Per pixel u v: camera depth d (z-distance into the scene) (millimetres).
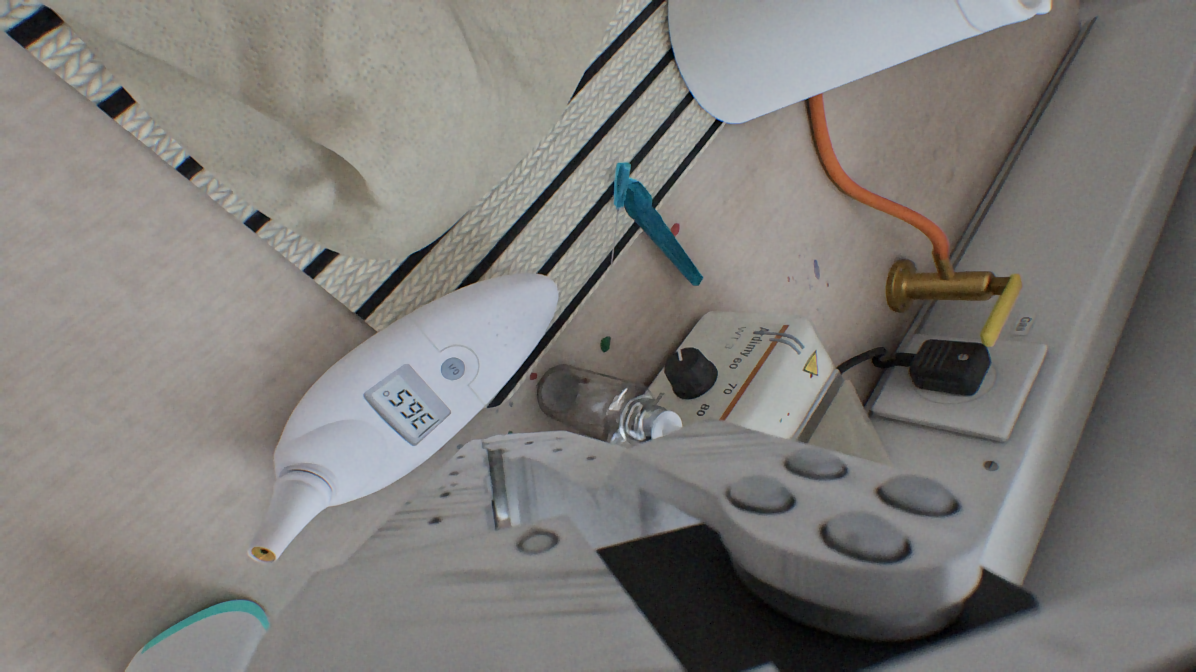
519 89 192
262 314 168
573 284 230
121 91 141
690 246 273
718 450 60
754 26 207
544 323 191
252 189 159
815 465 51
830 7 185
